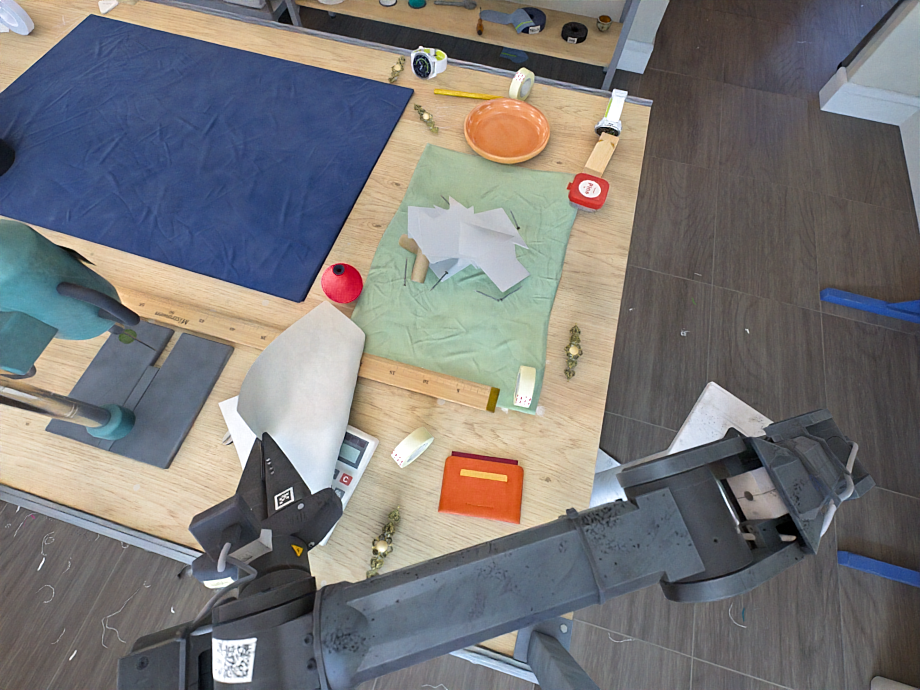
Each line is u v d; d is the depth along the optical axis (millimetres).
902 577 1257
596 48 1900
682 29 2383
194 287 643
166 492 525
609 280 665
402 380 582
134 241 666
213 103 795
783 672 1189
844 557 1286
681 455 267
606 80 1895
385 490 532
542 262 675
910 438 1467
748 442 288
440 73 855
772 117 2108
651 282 1701
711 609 1247
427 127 792
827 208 1878
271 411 511
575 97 835
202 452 546
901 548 1325
